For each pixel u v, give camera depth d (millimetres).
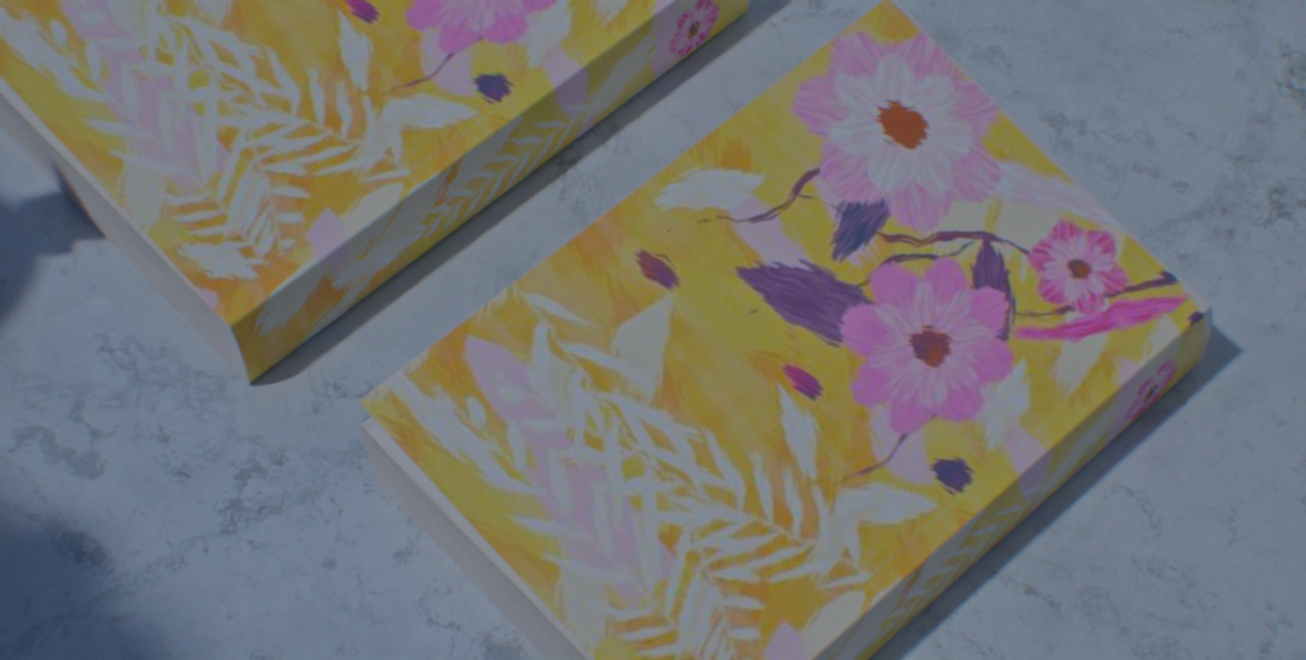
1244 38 720
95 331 658
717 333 616
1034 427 613
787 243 630
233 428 642
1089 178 691
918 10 723
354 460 638
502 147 666
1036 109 704
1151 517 632
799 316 621
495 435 598
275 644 609
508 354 609
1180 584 622
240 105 657
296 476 635
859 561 592
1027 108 704
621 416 603
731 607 582
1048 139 698
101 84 656
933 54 661
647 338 614
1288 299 670
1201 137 700
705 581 584
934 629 614
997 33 719
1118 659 610
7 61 658
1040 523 631
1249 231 682
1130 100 706
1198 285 672
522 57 674
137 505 629
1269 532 631
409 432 597
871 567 591
